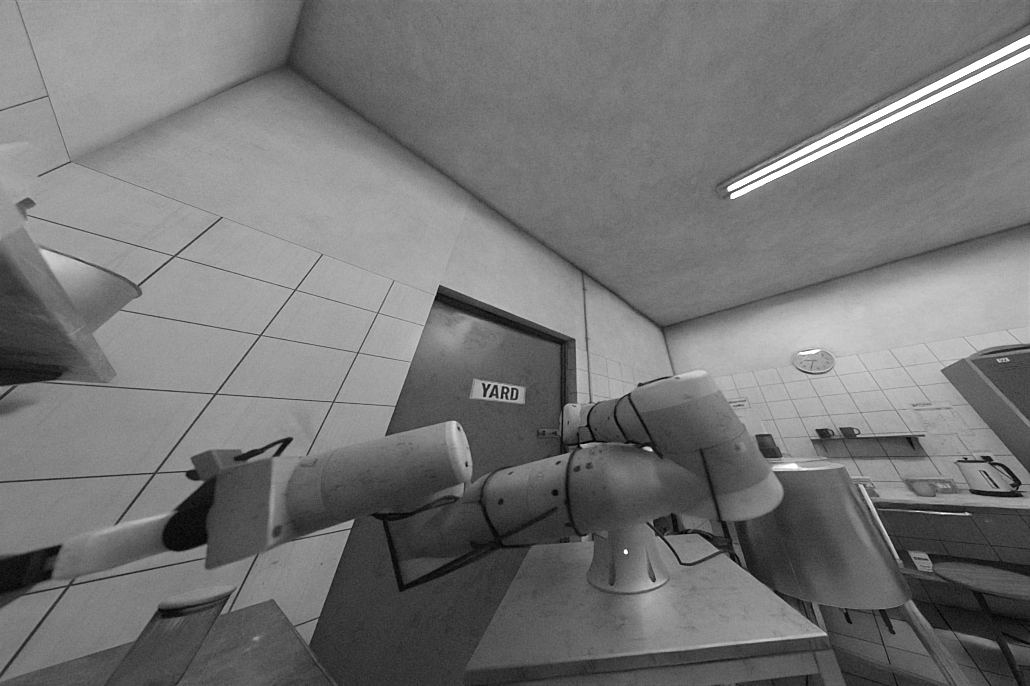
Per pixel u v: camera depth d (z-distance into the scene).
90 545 0.199
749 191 1.642
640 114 1.231
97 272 0.384
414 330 1.002
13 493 0.419
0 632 0.381
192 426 0.564
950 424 1.820
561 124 1.254
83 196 0.570
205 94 0.776
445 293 1.232
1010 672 1.114
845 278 2.551
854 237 2.071
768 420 2.423
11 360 0.361
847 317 2.411
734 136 1.339
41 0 0.396
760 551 1.194
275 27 0.847
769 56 1.064
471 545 0.290
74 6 0.430
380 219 1.070
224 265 0.690
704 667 0.319
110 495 0.474
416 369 1.052
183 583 0.493
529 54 1.027
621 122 1.258
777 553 1.139
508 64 1.051
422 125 1.232
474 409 1.174
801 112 1.253
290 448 0.656
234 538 0.213
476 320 1.370
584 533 0.277
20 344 0.318
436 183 1.385
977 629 1.360
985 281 2.013
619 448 0.305
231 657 0.390
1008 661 0.986
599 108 1.202
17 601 0.395
